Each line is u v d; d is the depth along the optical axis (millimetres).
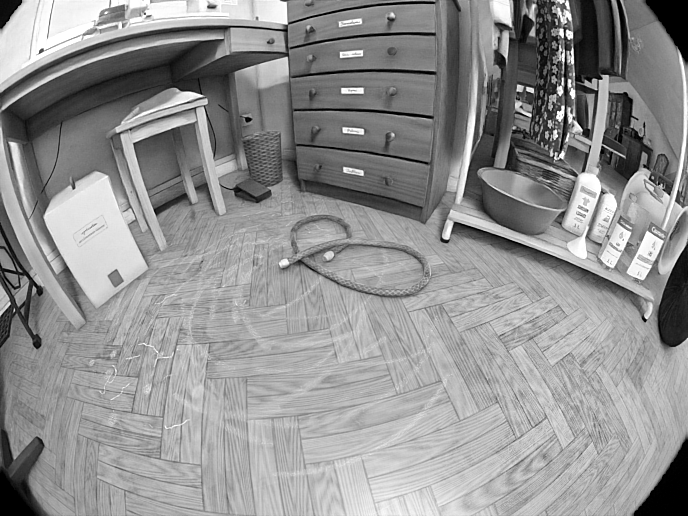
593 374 293
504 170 771
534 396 312
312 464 281
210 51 621
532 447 234
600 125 507
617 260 412
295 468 274
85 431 226
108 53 298
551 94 399
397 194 801
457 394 357
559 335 405
